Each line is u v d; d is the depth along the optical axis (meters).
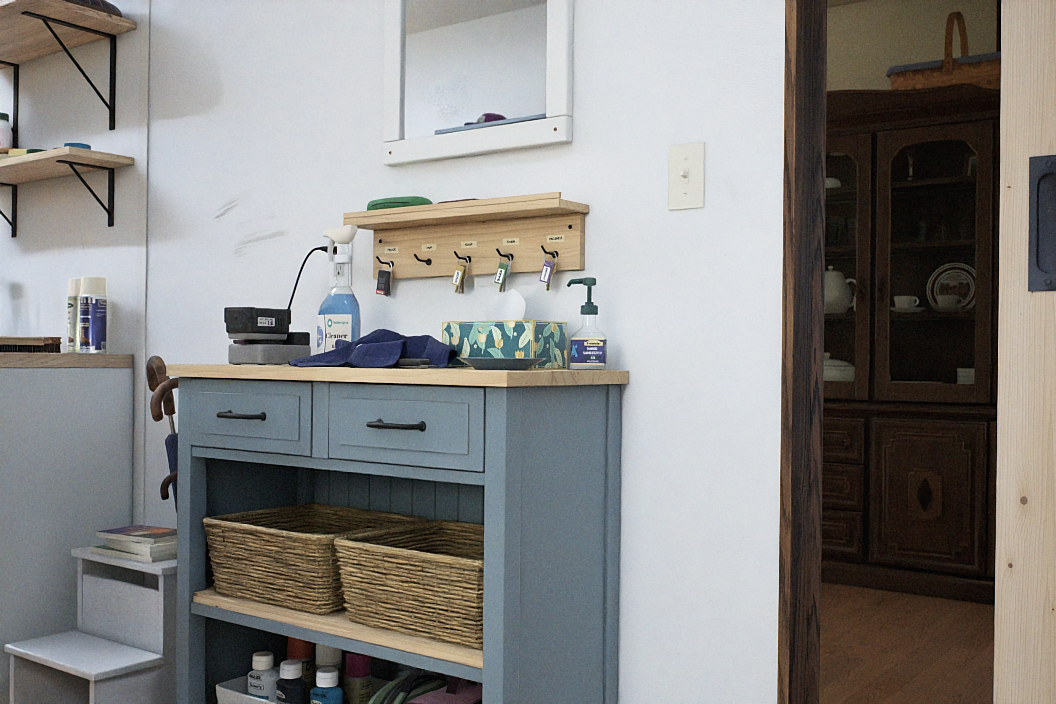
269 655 2.164
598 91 1.985
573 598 1.836
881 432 4.137
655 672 1.908
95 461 2.745
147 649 2.461
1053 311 1.693
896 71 4.218
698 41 1.864
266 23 2.534
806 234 1.795
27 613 2.602
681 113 1.883
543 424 1.760
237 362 2.179
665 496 1.898
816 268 1.833
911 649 3.284
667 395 1.897
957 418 3.986
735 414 1.819
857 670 3.055
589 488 1.873
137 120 2.837
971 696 2.824
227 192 2.615
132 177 2.849
